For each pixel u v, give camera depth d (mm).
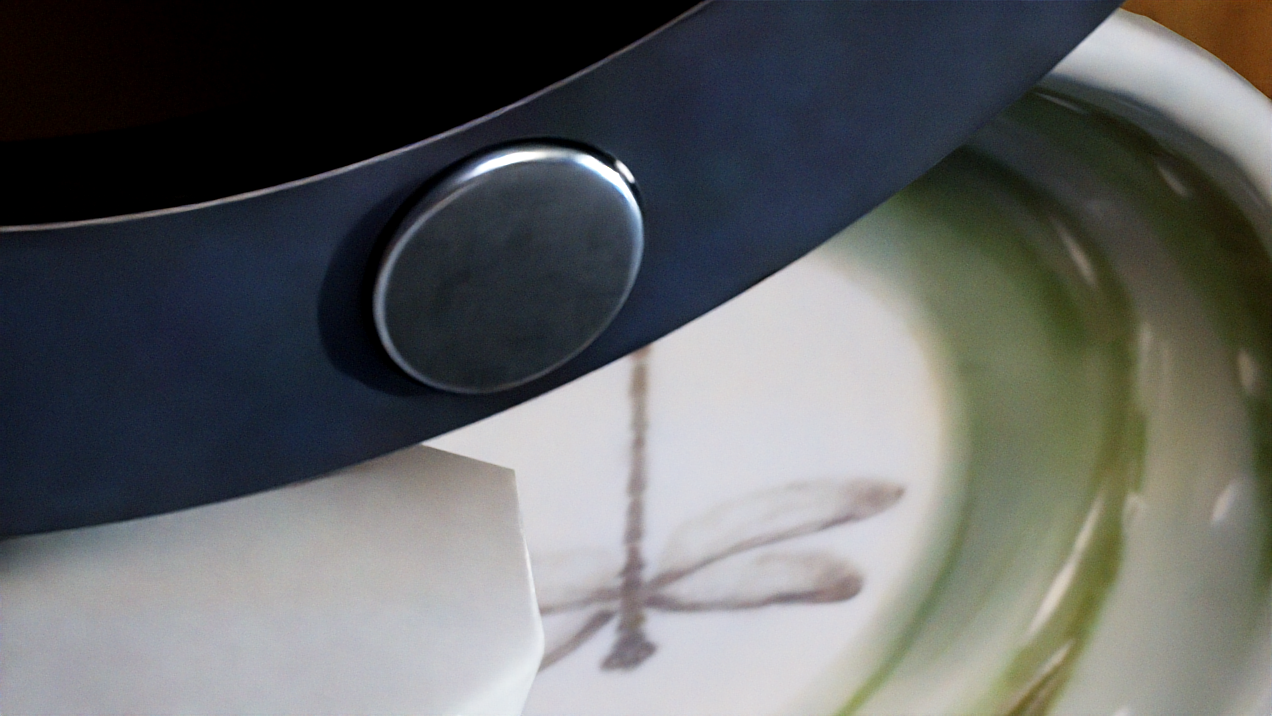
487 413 115
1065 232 203
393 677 119
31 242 102
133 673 112
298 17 145
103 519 110
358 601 126
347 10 144
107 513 110
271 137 107
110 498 110
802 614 219
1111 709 227
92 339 106
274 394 110
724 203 114
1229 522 218
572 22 110
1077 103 187
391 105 108
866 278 202
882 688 226
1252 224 196
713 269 116
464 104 108
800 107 113
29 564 118
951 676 227
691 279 115
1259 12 216
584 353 115
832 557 217
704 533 209
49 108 142
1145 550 222
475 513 142
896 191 117
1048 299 208
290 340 109
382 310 109
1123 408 215
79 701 108
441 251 109
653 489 205
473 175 108
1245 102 186
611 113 109
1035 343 211
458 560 135
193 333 107
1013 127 193
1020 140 195
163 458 110
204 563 125
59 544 121
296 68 139
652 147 111
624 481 204
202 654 115
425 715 117
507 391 115
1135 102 182
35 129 139
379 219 108
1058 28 116
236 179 106
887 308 205
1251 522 217
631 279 113
